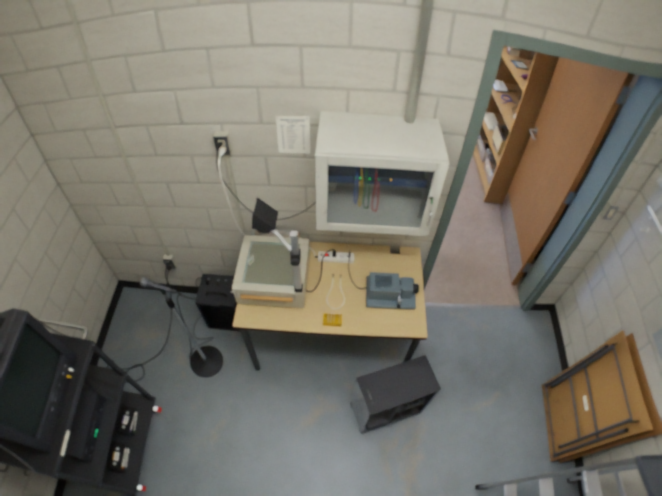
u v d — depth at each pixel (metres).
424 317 2.182
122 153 2.004
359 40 1.477
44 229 2.126
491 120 3.761
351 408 2.590
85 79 1.642
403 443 2.431
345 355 2.829
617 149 1.779
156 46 1.522
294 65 1.589
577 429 2.036
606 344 1.997
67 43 1.481
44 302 2.142
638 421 1.626
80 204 2.383
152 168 2.106
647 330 1.765
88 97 1.729
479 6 1.292
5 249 1.782
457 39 1.420
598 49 1.324
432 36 1.427
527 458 2.295
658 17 1.188
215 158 2.031
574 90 2.180
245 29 1.464
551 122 2.564
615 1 1.166
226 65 1.601
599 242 2.295
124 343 2.865
